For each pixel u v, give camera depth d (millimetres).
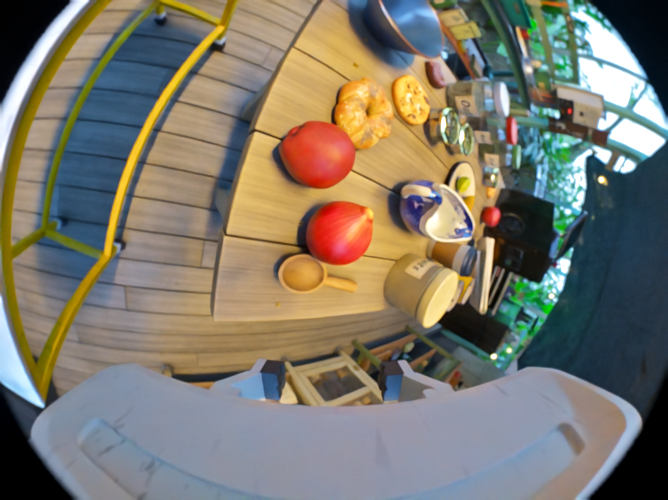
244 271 223
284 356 1444
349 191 267
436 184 268
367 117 220
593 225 1356
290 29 678
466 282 505
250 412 51
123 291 688
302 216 242
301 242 254
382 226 327
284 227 234
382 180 294
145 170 620
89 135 386
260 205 209
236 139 808
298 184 225
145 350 814
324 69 185
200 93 629
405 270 359
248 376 84
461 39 707
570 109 683
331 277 276
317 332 1553
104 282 619
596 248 1212
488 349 2246
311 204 243
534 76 672
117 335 692
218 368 1145
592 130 677
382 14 132
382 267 364
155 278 783
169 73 504
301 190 230
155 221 718
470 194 483
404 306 354
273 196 214
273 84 167
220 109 711
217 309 218
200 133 707
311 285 265
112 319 664
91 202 493
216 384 71
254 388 84
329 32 165
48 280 370
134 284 720
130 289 710
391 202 320
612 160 684
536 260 532
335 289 316
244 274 225
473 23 519
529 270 594
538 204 566
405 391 86
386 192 307
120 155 524
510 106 979
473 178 456
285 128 193
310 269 266
